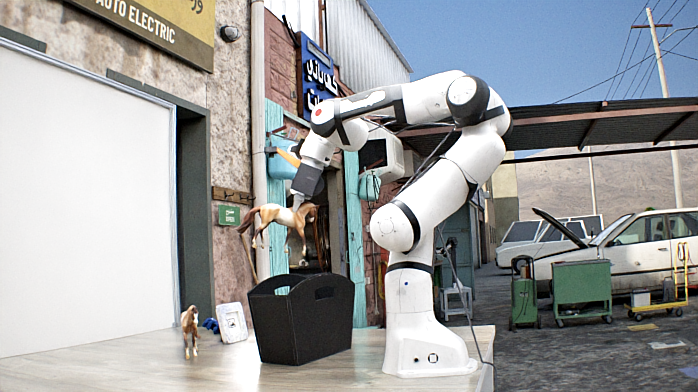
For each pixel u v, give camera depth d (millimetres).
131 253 1949
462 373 1119
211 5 3616
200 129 3631
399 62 10201
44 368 1211
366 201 7283
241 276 3929
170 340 1780
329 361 1370
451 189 1167
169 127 2254
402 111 1309
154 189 2124
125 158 1958
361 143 1453
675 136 9141
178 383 1134
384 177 6975
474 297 10377
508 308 8672
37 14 2167
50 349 1489
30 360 1299
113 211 1871
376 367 1266
